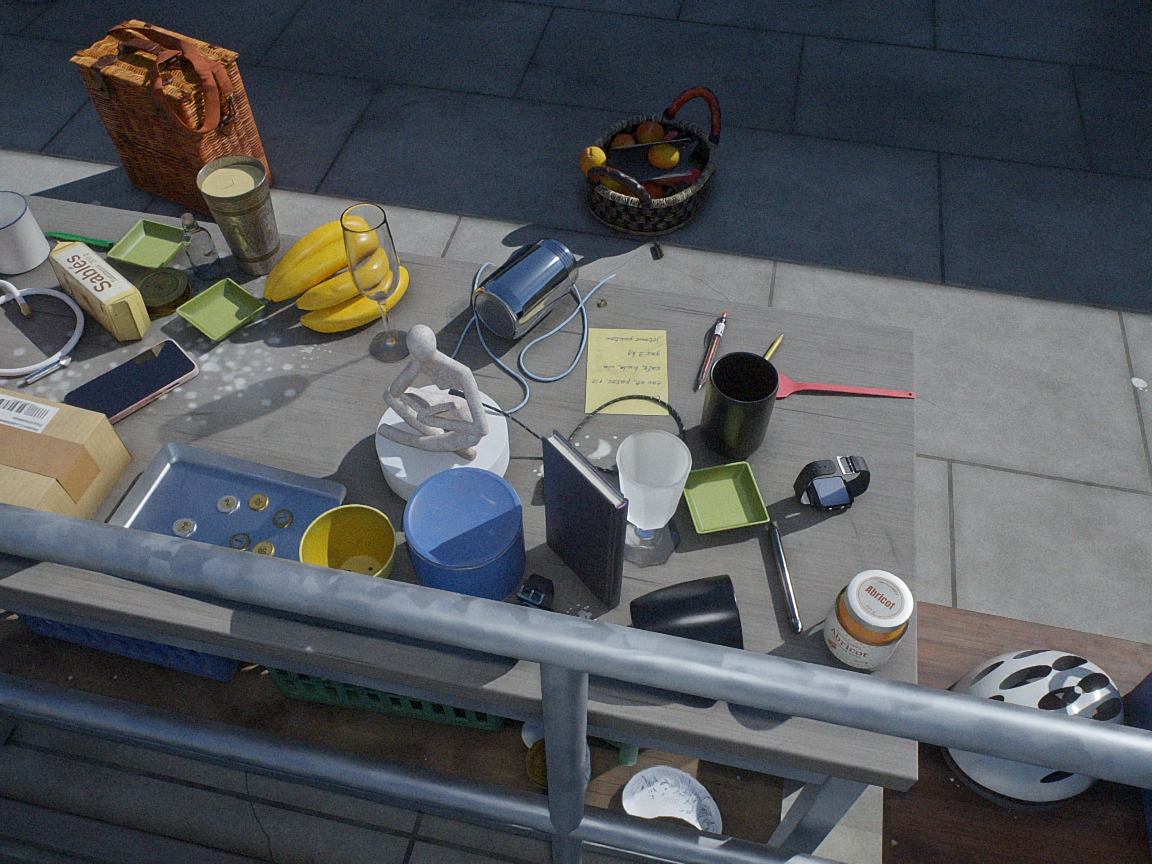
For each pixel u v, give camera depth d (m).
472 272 1.324
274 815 1.660
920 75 3.103
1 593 1.035
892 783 0.912
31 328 1.257
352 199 2.706
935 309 2.435
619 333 1.251
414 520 0.957
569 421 1.160
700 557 1.042
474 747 1.534
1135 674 1.349
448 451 1.074
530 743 1.524
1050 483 2.100
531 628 0.717
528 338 1.246
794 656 0.970
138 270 1.326
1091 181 2.761
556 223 2.643
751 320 1.267
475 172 2.784
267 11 3.350
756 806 1.478
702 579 0.947
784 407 1.174
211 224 1.387
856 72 3.114
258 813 1.662
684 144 2.720
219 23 3.299
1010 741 0.670
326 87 3.056
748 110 2.980
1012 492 2.085
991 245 2.588
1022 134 2.903
